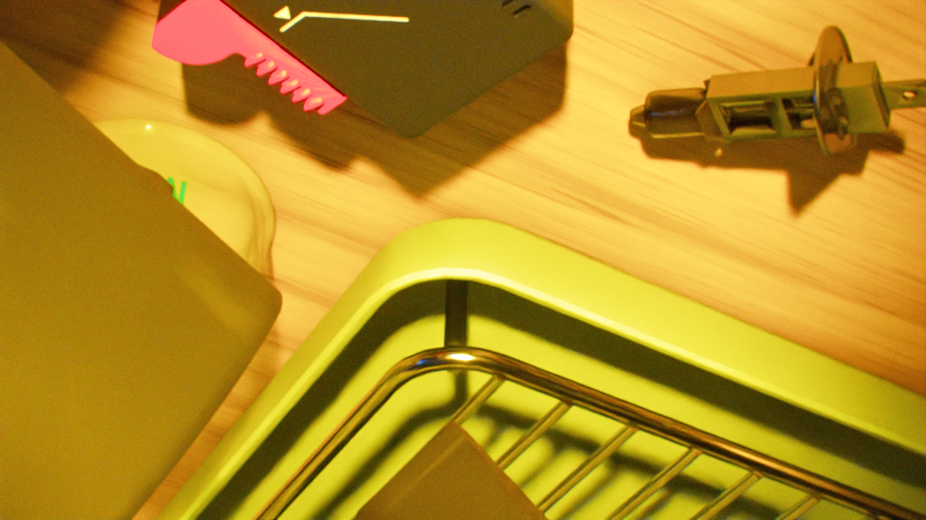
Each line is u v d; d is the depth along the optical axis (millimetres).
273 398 363
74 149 51
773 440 392
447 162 333
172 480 415
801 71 301
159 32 285
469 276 324
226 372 51
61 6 307
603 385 379
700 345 343
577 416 387
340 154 332
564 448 396
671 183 336
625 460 399
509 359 322
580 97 320
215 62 288
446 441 129
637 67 314
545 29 278
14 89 51
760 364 350
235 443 375
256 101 323
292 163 334
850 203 339
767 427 388
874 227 343
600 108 322
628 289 344
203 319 51
